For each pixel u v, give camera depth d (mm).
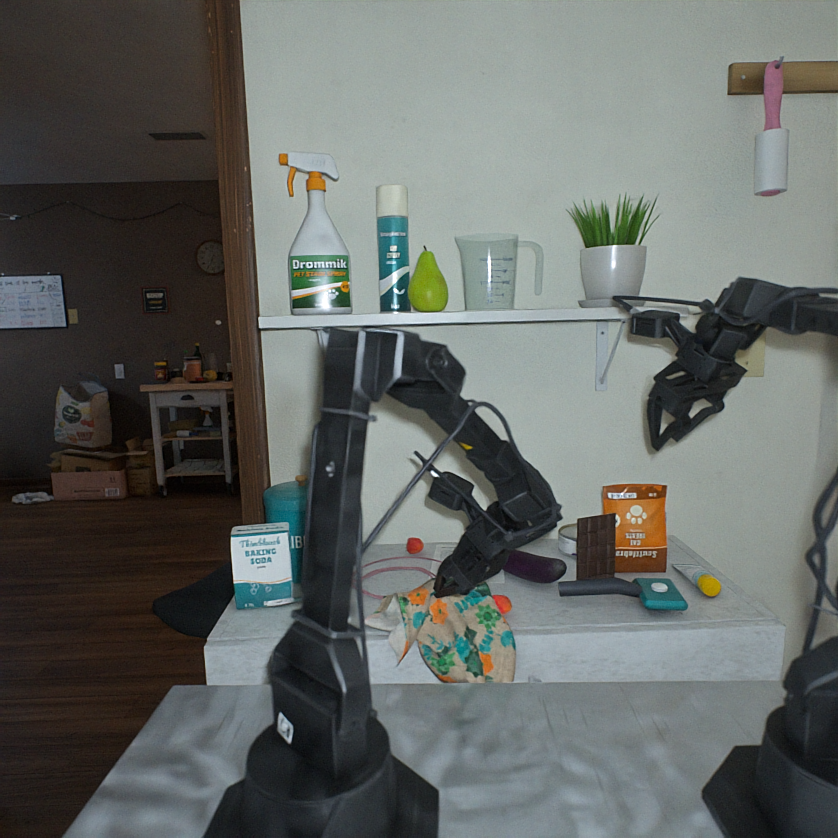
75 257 5020
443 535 1252
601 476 1241
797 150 1156
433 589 866
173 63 2770
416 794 589
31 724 2088
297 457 1221
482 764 639
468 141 1140
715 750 651
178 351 5151
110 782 628
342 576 522
